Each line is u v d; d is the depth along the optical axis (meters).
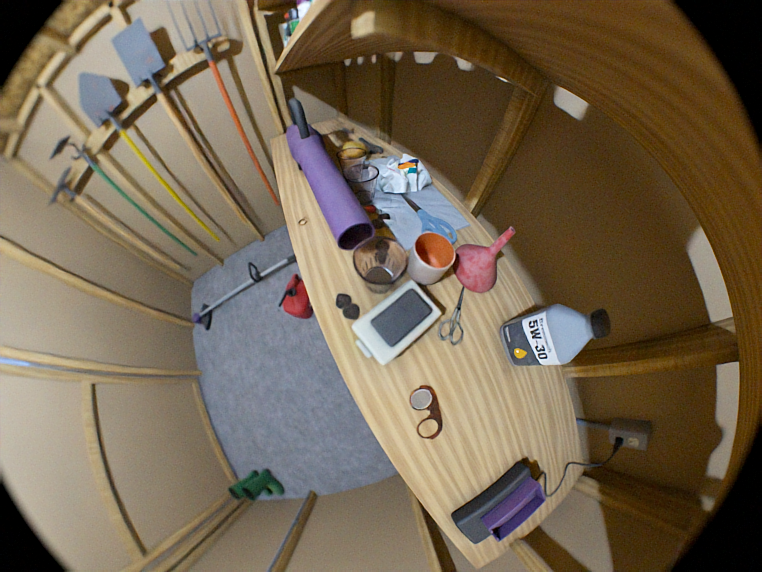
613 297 0.128
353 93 0.630
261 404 0.932
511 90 0.140
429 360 0.292
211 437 0.683
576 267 0.215
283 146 0.653
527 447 0.183
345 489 0.677
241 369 1.026
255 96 0.476
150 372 0.469
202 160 0.527
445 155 0.457
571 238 0.209
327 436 0.867
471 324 0.314
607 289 0.142
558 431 0.176
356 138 0.631
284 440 0.832
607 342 0.142
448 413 0.250
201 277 1.345
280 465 0.734
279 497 0.586
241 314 1.196
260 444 0.794
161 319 0.766
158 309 0.767
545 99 0.096
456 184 0.493
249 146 0.649
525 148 0.213
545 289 0.326
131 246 0.526
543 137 0.158
